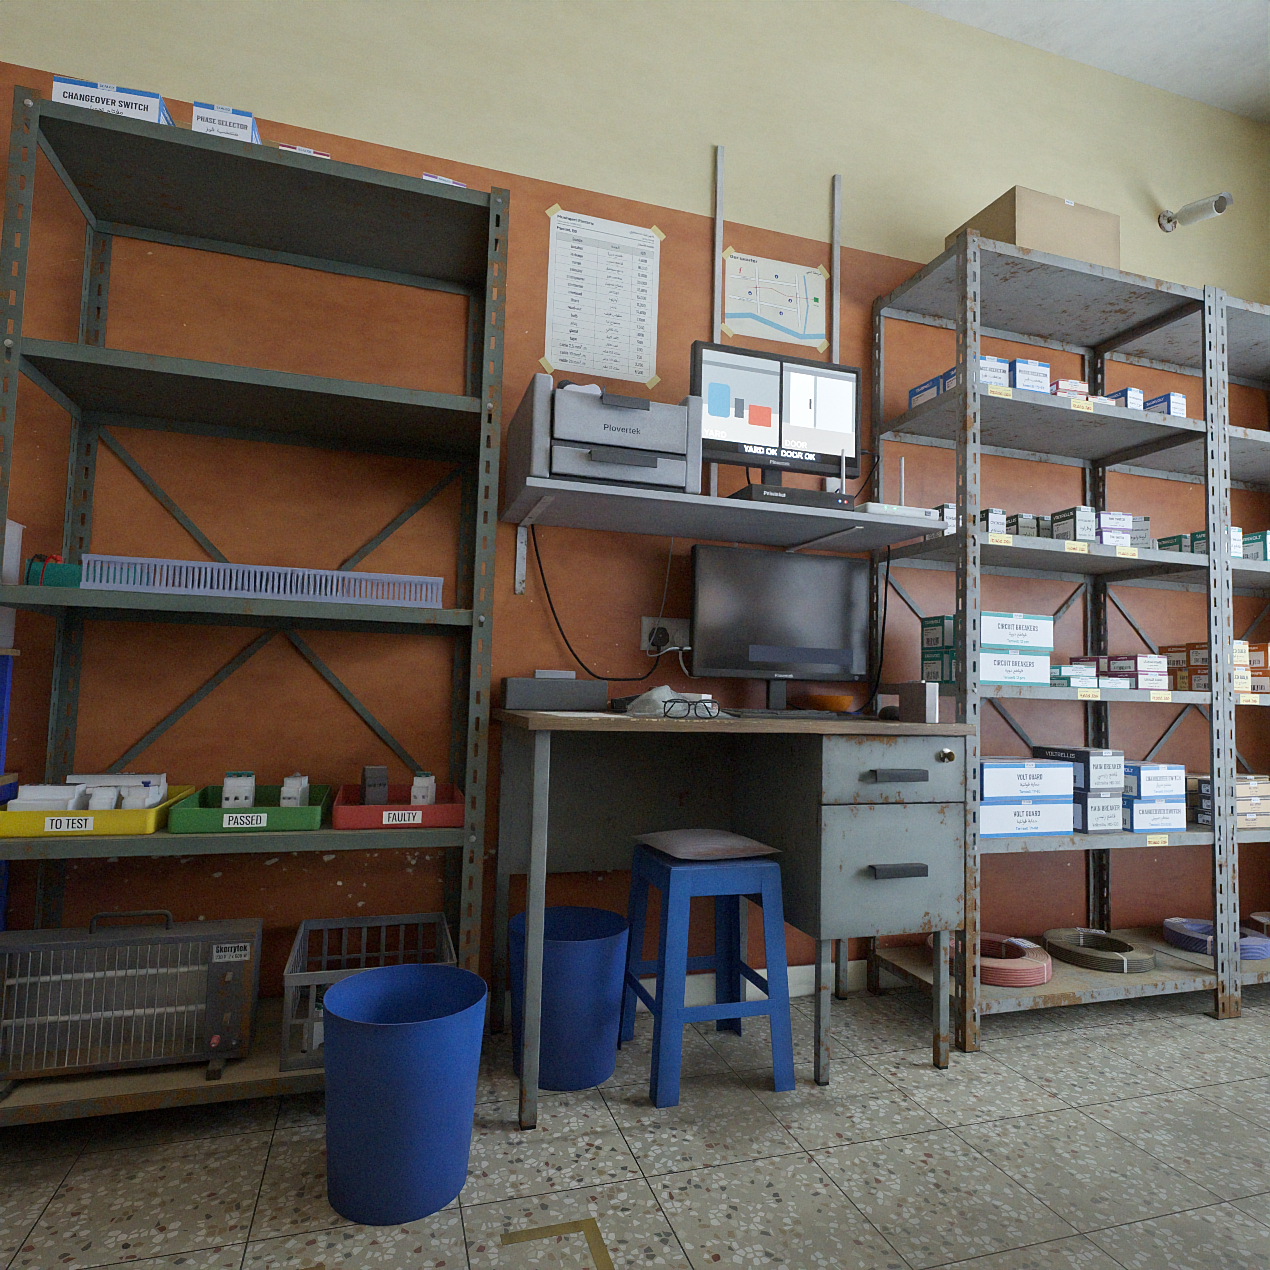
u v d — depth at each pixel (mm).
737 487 2154
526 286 2009
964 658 1874
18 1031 1382
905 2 2403
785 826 1785
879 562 2222
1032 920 2367
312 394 1561
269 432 1796
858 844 1664
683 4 2185
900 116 2382
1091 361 2541
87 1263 1088
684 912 1595
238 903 1739
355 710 1833
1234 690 2144
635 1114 1510
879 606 2256
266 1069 1419
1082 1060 1791
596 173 2082
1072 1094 1635
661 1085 1541
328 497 1840
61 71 1724
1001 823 1906
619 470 1633
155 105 1457
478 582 1537
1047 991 1908
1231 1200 1299
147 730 1705
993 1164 1381
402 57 1946
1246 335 2424
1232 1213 1266
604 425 1628
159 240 1751
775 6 2272
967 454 1900
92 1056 1378
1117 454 2440
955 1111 1554
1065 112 2578
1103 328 2405
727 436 1864
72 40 1734
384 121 1925
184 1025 1395
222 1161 1326
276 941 1758
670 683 2066
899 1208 1255
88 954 1419
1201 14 2415
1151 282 2113
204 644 1747
